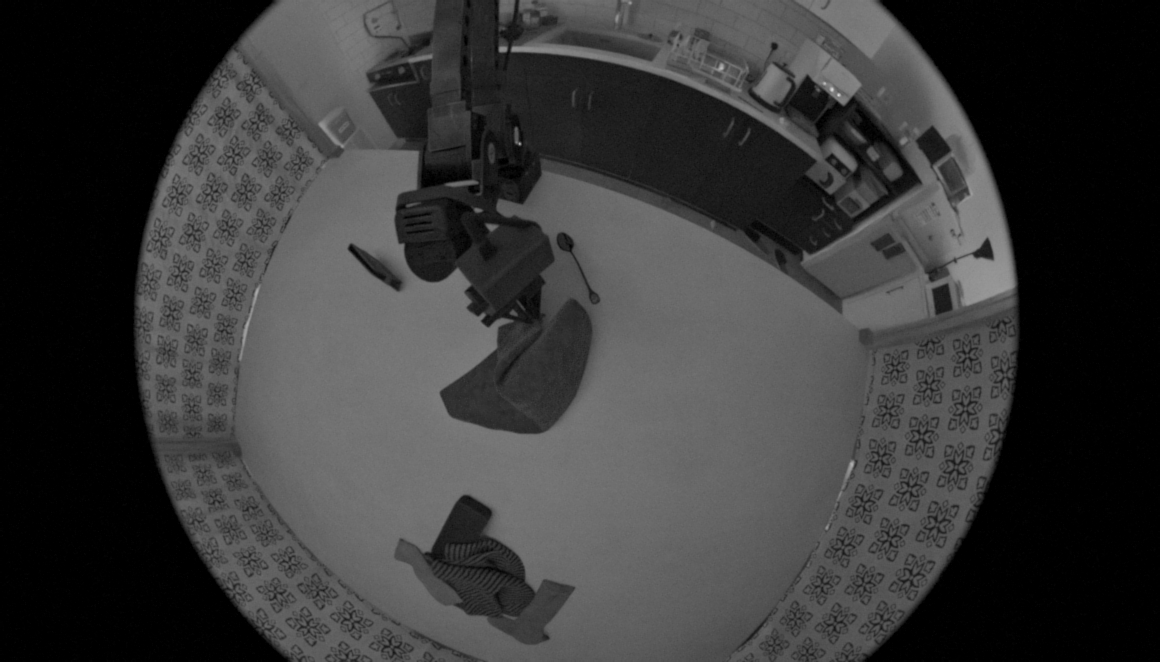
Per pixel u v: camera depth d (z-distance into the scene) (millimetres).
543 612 295
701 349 412
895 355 330
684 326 419
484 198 227
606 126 1079
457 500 348
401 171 480
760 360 410
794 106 632
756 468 369
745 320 425
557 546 337
